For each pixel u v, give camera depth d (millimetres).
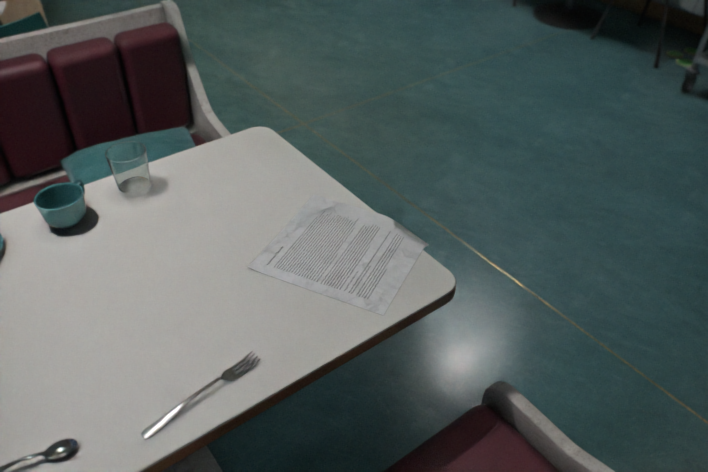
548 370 1872
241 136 1475
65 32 1752
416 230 2377
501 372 1866
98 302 1058
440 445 1164
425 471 1124
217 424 878
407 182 2621
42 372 945
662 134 2931
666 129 2967
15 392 917
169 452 844
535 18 4045
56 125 1765
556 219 2433
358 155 2779
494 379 1846
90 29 1788
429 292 1080
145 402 905
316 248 1167
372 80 3349
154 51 1807
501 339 1964
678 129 2968
